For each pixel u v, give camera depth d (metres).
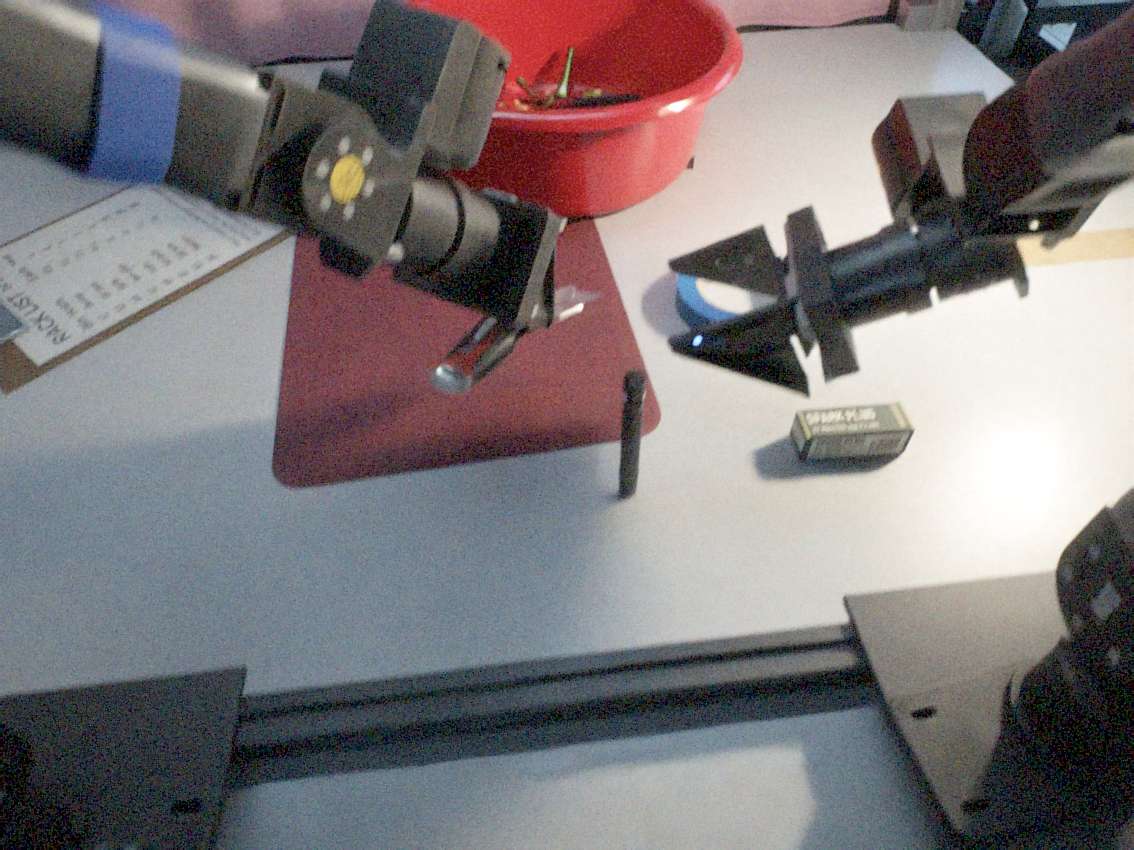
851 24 1.181
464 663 0.485
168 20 1.058
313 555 0.541
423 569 0.531
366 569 0.532
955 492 0.567
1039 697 0.391
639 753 0.446
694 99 0.709
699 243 0.783
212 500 0.575
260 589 0.523
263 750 0.439
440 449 0.602
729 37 0.789
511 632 0.499
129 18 0.241
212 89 0.264
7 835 0.321
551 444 0.604
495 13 0.930
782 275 0.486
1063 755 0.387
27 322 0.710
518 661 0.455
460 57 0.361
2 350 0.687
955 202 0.426
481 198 0.458
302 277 0.754
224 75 0.267
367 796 0.433
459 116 0.376
